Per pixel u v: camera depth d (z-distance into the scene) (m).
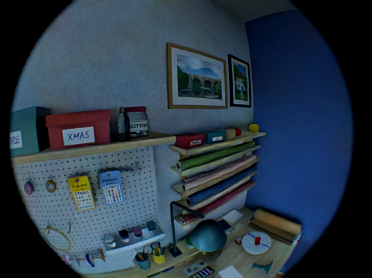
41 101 0.341
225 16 0.821
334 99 0.517
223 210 1.035
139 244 0.493
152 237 0.531
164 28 0.583
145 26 0.529
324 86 0.568
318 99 0.631
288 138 0.868
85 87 0.442
